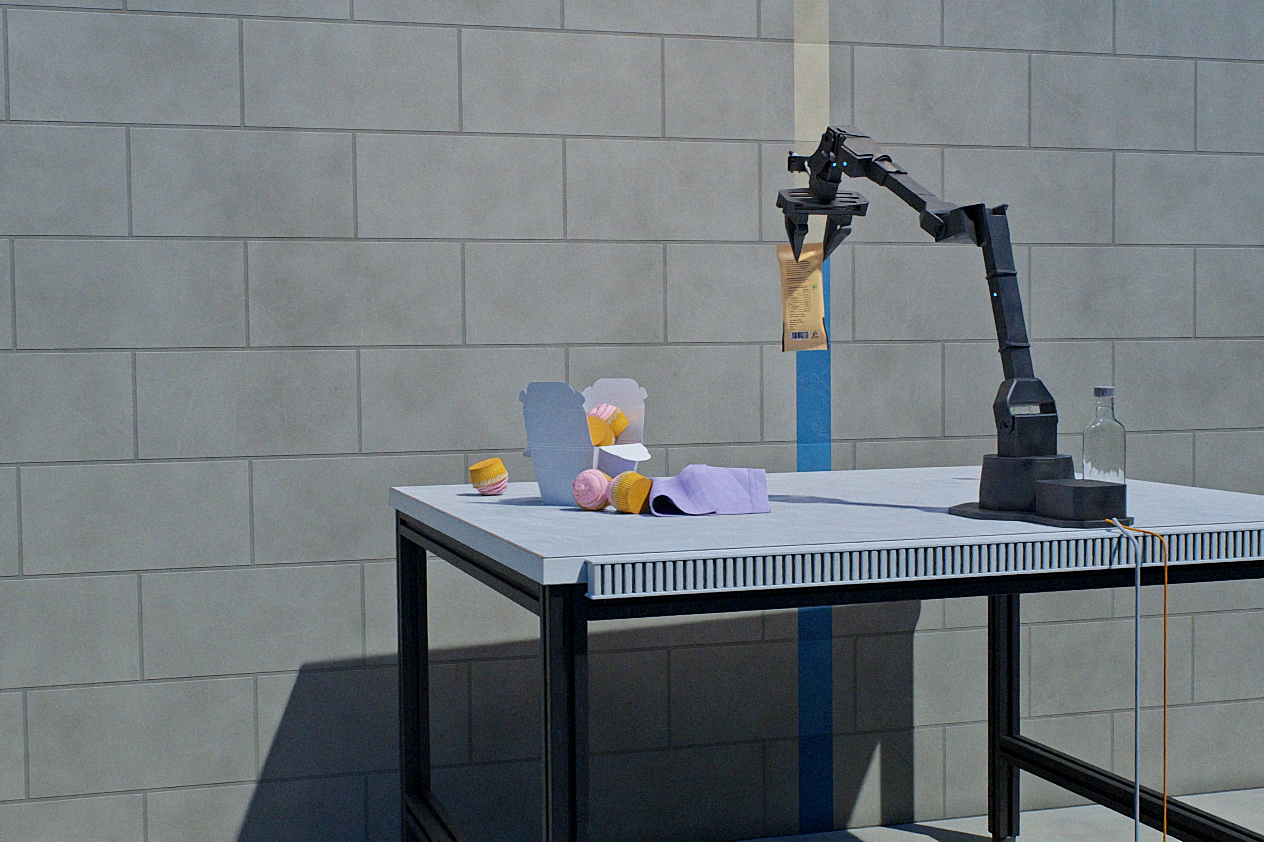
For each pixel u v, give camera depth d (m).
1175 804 2.792
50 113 2.937
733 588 1.965
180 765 3.048
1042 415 2.345
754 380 3.333
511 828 3.230
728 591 1.964
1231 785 3.692
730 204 3.302
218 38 3.012
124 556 3.004
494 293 3.176
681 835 3.330
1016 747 3.221
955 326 3.453
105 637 3.001
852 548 2.011
